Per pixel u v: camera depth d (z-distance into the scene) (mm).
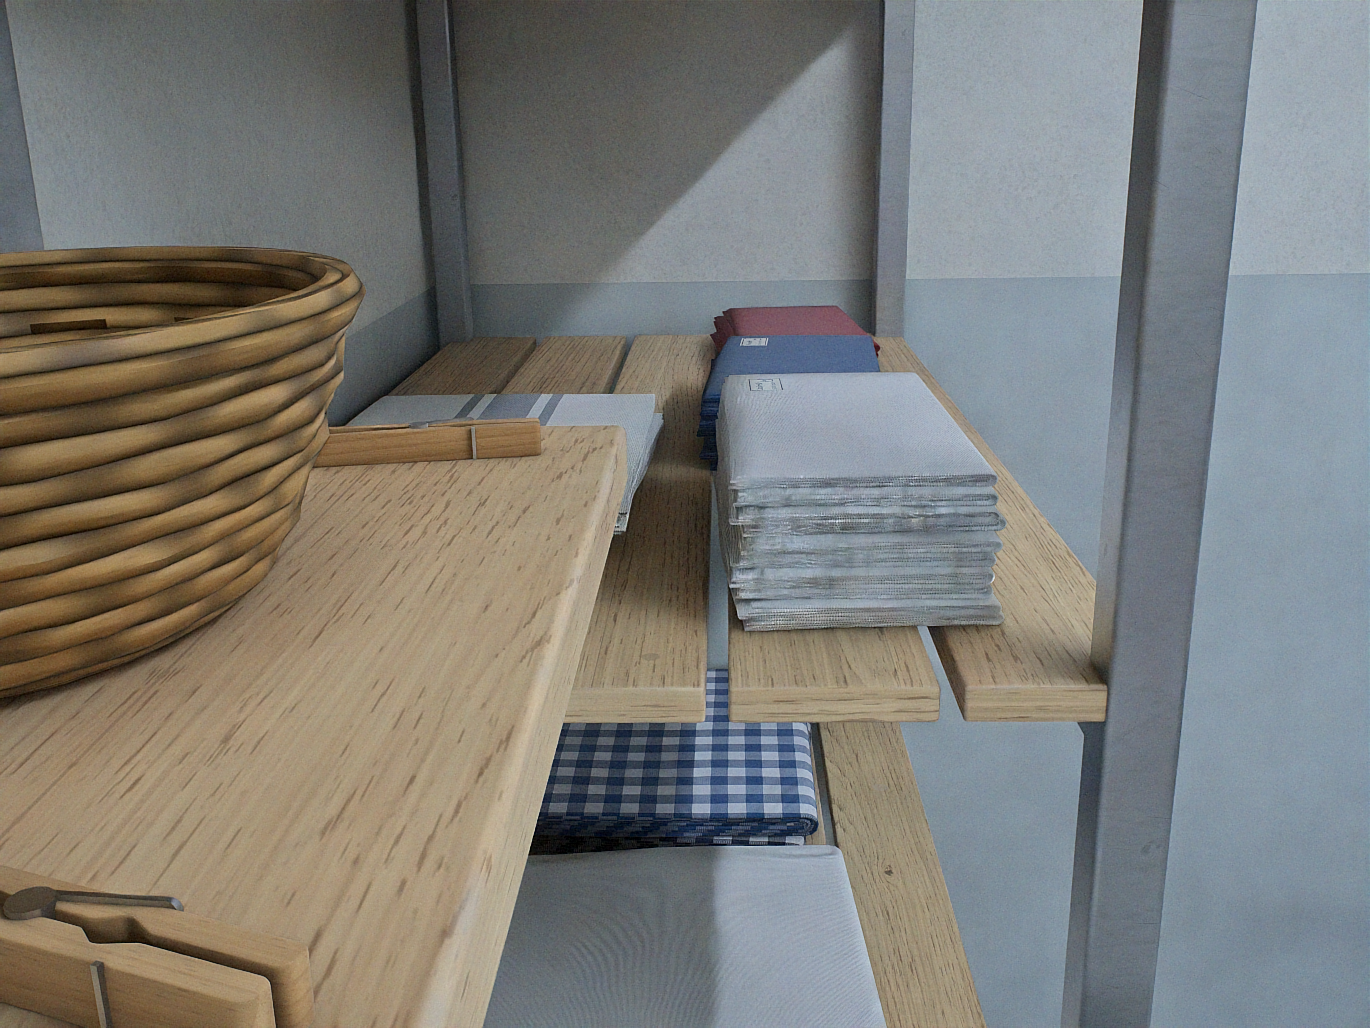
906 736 1464
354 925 174
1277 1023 1561
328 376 284
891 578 550
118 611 240
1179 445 471
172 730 230
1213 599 1406
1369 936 1522
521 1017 769
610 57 1261
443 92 1227
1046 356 1334
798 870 912
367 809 203
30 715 237
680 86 1267
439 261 1273
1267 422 1348
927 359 1339
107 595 234
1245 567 1395
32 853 192
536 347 1346
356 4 1051
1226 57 432
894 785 1200
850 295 1322
